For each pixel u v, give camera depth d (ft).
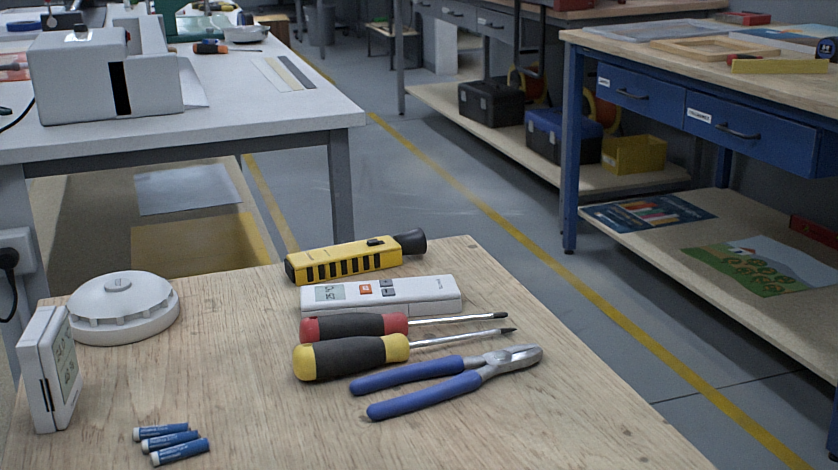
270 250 9.478
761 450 6.746
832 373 6.696
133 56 5.408
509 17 11.749
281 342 2.590
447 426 2.147
